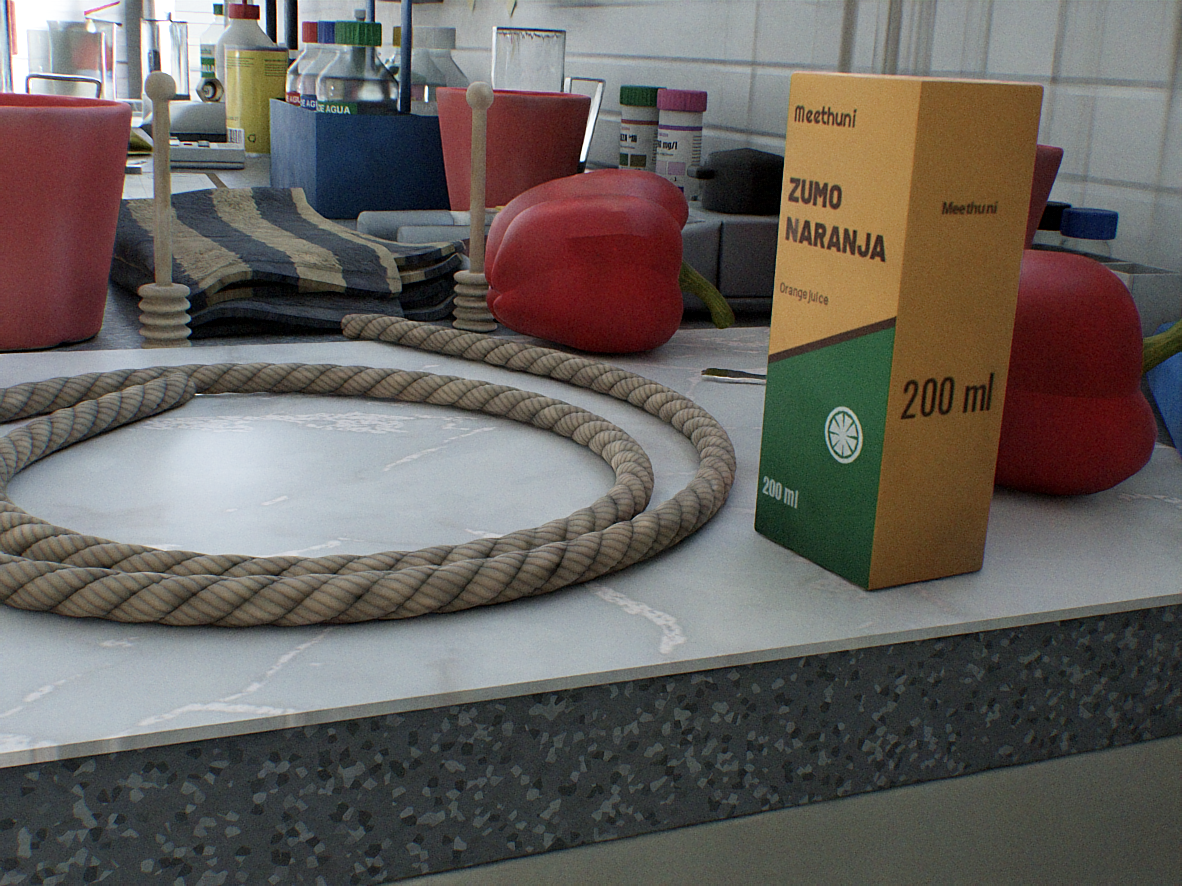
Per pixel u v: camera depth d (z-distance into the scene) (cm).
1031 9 78.4
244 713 26.7
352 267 64.4
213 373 49.6
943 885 35.0
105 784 25.9
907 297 32.5
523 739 29.2
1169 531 40.1
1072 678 34.9
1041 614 33.6
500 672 29.0
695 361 59.4
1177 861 38.3
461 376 54.7
